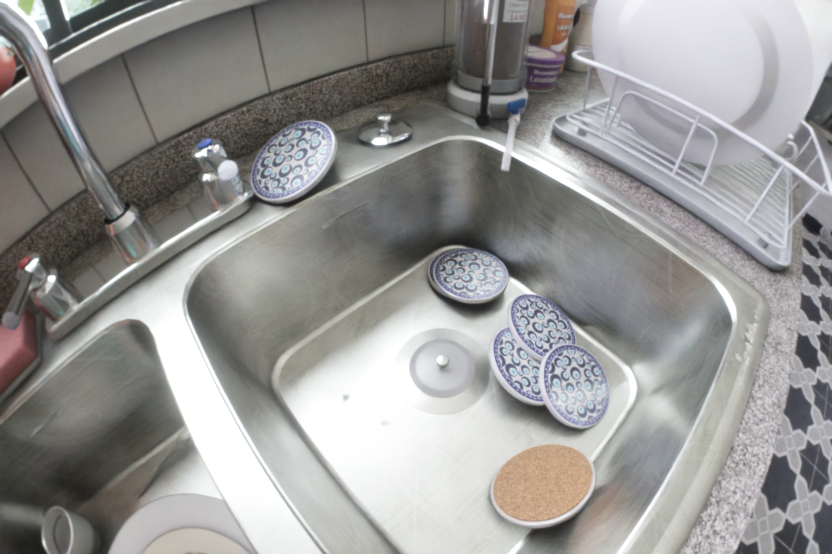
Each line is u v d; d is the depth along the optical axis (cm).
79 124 16.0
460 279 45.8
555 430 36.0
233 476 16.8
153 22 19.6
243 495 16.2
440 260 48.2
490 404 37.9
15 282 21.9
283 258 33.6
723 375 21.2
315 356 41.0
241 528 15.2
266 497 16.3
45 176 21.2
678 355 32.2
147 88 25.4
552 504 26.2
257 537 14.9
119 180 27.9
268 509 15.9
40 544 18.5
